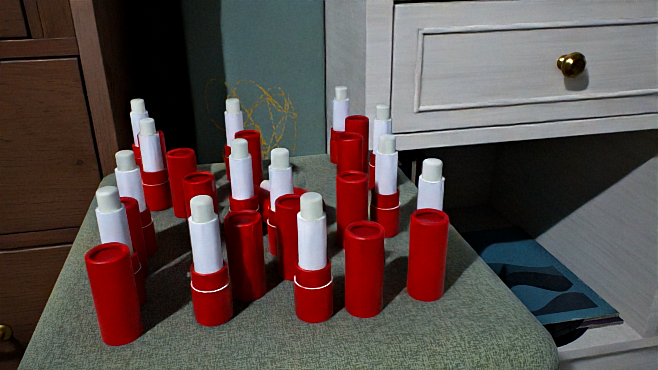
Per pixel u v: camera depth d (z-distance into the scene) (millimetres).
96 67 576
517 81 647
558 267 1028
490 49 624
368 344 288
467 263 360
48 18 551
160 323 307
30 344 301
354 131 486
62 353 286
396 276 347
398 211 389
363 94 622
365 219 374
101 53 573
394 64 609
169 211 439
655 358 918
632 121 700
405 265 359
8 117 576
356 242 290
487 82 639
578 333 868
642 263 846
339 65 727
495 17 611
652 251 824
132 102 471
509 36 623
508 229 1168
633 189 850
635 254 859
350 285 304
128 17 788
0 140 584
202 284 293
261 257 320
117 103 635
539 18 621
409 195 460
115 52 654
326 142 866
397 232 395
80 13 554
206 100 794
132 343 292
